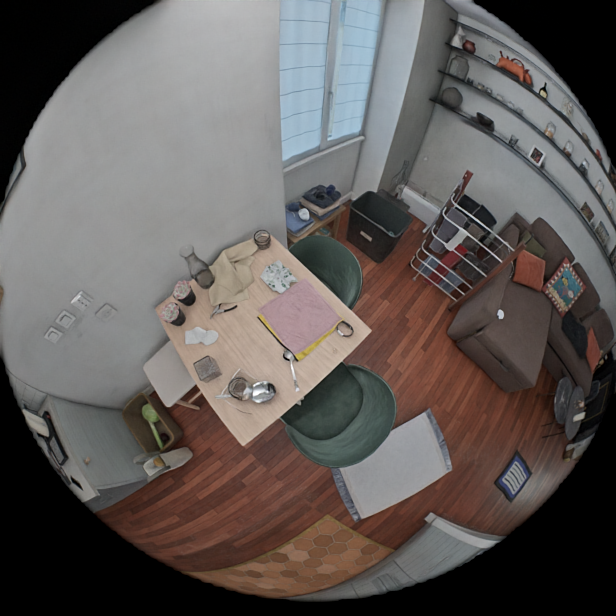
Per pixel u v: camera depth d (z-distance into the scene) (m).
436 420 1.415
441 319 1.845
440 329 1.798
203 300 1.030
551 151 1.084
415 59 1.038
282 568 0.711
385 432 0.778
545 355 1.479
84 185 0.421
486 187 1.944
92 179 0.435
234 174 0.889
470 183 2.072
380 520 1.008
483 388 1.524
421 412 1.453
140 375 1.194
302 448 0.831
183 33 0.306
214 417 1.377
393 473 1.212
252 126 0.776
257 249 1.192
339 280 1.334
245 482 1.153
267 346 0.944
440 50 1.080
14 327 0.282
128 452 0.888
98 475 0.473
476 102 1.409
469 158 1.894
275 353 0.931
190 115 0.563
